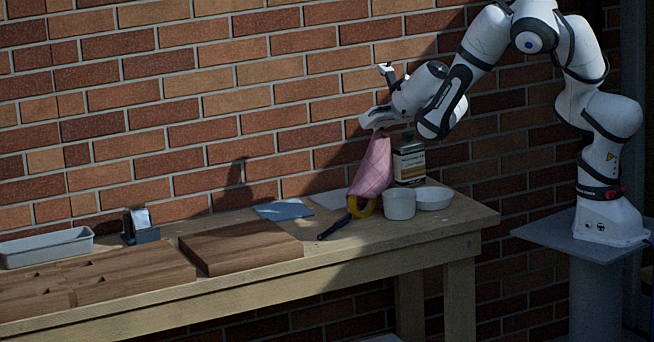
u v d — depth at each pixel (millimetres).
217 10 3425
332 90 3647
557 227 3250
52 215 3375
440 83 3185
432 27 3735
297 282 3241
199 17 3412
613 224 3097
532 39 2890
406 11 3683
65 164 3355
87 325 3016
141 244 3277
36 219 3358
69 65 3288
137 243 3312
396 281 3831
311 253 3239
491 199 4006
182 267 3097
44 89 3270
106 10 3287
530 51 2919
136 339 3587
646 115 4049
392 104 3347
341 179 3741
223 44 3460
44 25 3223
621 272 3212
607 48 4045
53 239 3362
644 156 4116
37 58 3239
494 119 3923
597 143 3077
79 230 3389
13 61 3217
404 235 3326
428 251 3394
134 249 3243
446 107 3116
